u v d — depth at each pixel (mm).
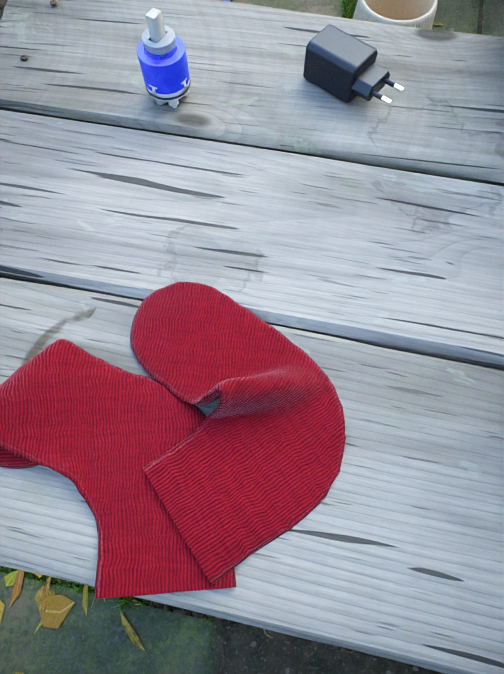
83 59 442
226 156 397
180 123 411
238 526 282
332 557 280
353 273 353
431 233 365
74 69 436
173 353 324
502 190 380
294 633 269
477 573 276
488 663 260
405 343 335
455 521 287
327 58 392
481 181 392
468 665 260
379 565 279
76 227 371
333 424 305
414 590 273
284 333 335
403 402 316
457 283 348
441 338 331
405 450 304
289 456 299
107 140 405
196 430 301
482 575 276
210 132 409
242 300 344
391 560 279
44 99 423
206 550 276
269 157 395
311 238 364
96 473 294
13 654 960
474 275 351
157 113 416
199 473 292
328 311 341
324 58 394
